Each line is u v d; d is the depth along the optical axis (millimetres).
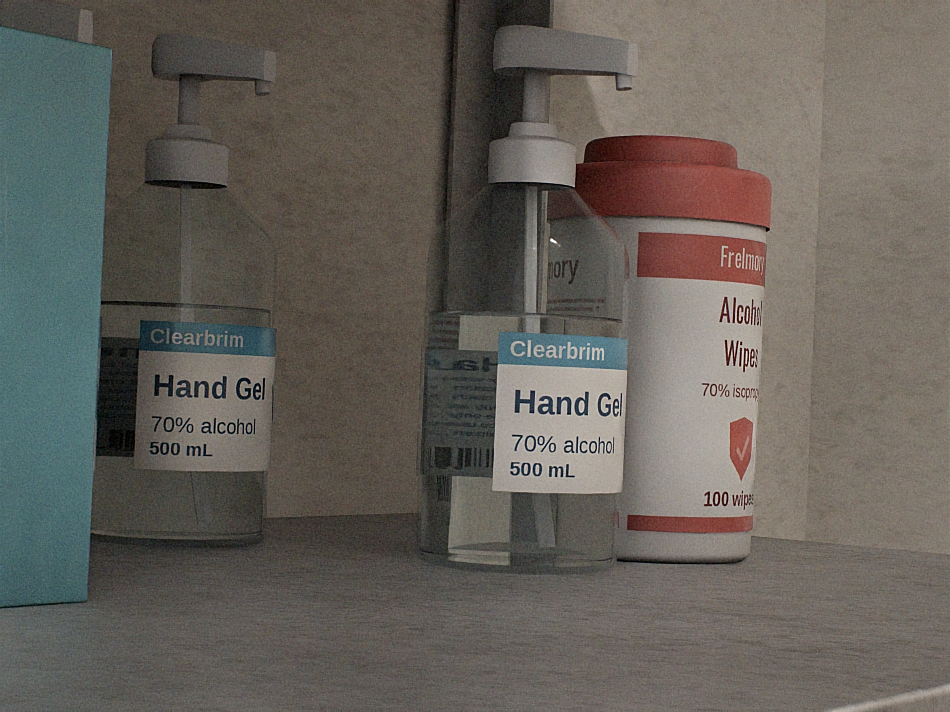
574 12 1060
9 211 505
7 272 505
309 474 909
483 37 989
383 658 445
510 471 656
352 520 882
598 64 669
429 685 408
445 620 522
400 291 956
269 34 883
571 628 516
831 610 587
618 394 676
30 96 509
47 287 515
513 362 656
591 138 1074
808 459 1264
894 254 1231
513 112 991
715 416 728
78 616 497
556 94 1049
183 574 612
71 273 521
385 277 947
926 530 1210
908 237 1225
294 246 899
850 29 1257
